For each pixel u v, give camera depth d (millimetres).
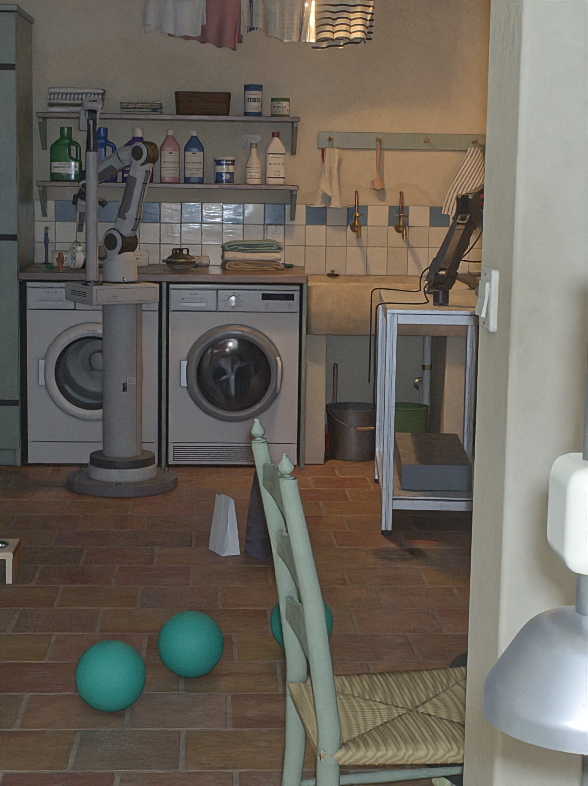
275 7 6144
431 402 7406
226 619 4577
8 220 6672
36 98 7185
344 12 6538
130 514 5953
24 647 4278
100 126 7221
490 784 1965
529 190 1832
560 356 1865
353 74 7247
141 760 3474
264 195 7311
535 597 1910
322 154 7210
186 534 5637
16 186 6652
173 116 7001
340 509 6098
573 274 1850
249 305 6802
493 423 1967
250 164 7136
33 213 7257
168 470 6584
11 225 6676
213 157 7130
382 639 4406
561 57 1810
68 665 4130
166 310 6820
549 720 656
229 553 5339
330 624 4217
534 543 1899
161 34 7172
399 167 7325
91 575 5047
